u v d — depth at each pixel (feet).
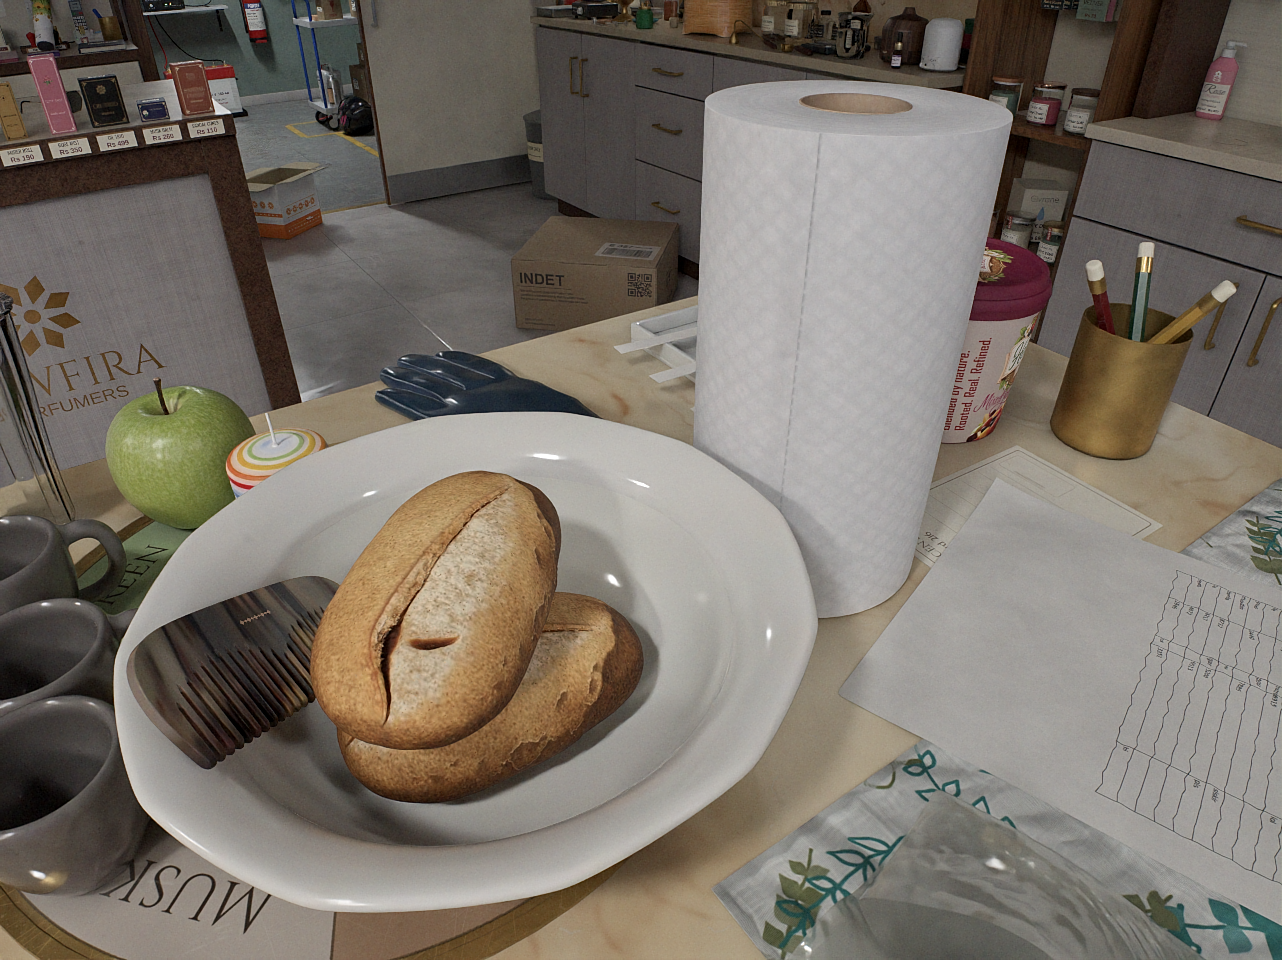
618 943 0.913
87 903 0.937
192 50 21.129
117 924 0.918
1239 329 5.490
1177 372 1.635
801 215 0.992
